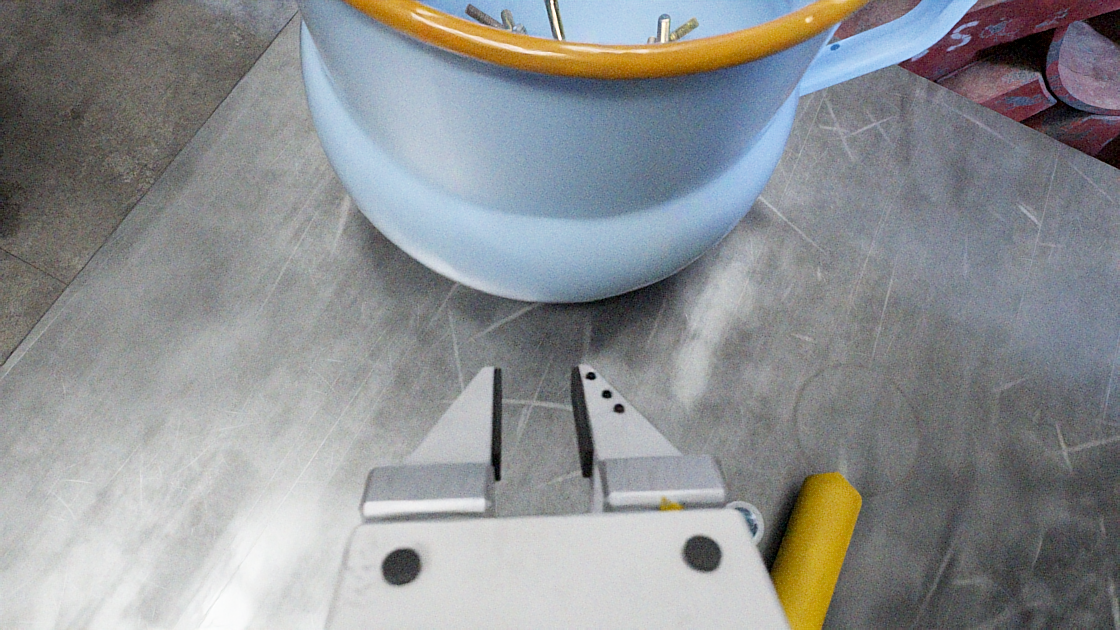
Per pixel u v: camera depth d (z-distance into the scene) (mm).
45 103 1230
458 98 146
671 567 90
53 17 1288
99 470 258
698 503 108
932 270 318
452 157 174
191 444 264
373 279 292
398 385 278
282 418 270
